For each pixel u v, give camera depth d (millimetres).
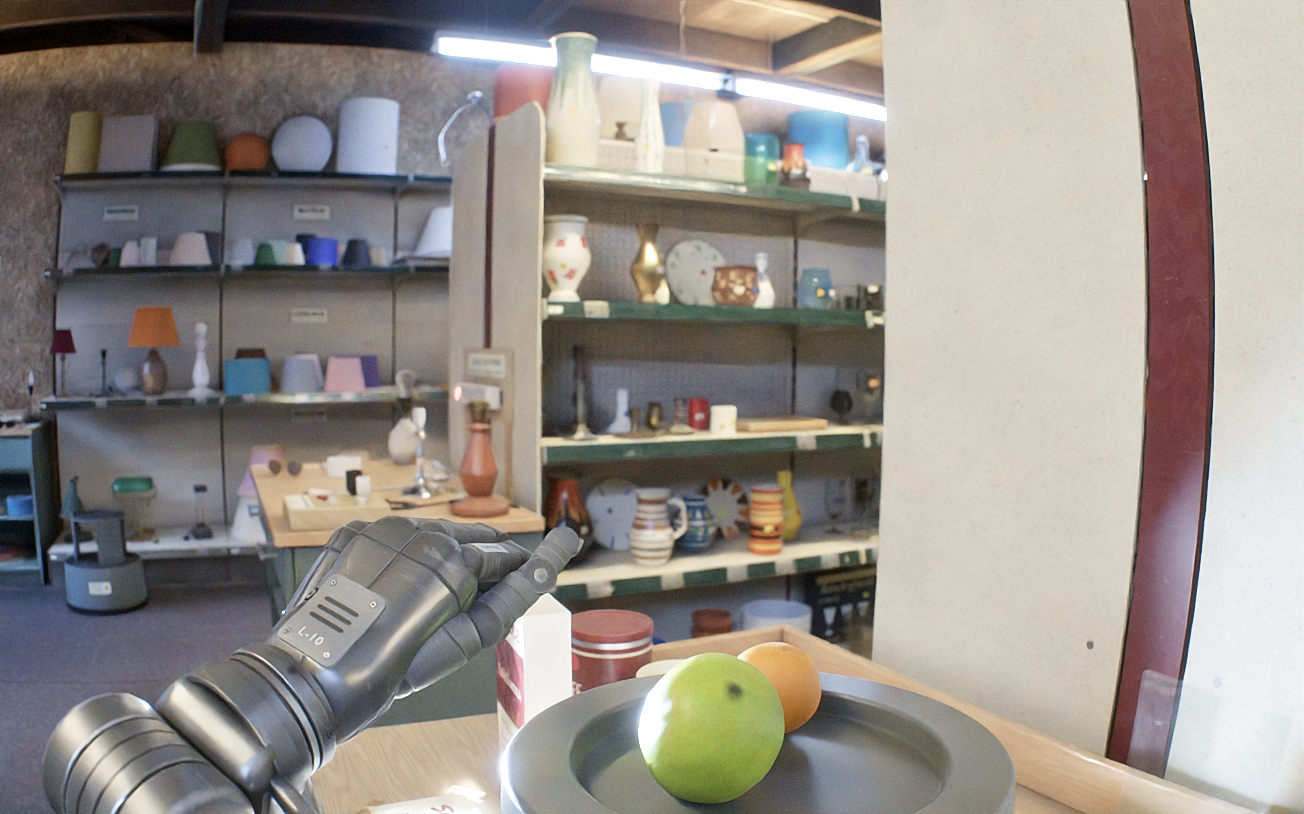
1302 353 640
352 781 866
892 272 1116
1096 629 849
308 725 334
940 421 1051
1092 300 850
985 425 988
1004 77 929
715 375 2902
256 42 4810
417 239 5211
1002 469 967
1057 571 897
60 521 4345
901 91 1080
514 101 2695
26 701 2487
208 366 4710
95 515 3673
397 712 1959
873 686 526
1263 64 638
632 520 2774
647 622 1030
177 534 4501
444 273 4823
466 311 2783
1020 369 940
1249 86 658
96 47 4249
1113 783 755
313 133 4550
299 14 4202
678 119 5568
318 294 4972
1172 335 766
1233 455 710
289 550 1833
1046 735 849
